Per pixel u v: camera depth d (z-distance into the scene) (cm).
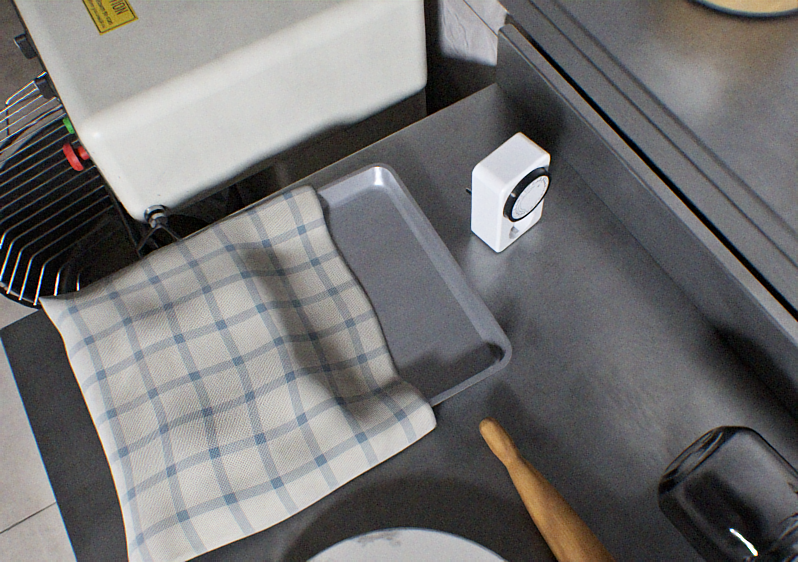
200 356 79.7
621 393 78.7
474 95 99.6
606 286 84.8
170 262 86.0
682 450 75.5
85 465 78.7
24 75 231.6
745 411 77.0
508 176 77.8
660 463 75.0
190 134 92.5
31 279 129.0
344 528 73.9
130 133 87.7
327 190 90.3
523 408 78.6
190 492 72.5
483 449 76.8
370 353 82.2
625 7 32.7
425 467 76.3
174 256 86.5
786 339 71.3
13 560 161.5
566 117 88.1
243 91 91.7
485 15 101.9
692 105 29.8
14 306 192.0
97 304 83.5
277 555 73.1
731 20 31.9
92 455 79.1
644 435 76.4
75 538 75.1
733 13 32.1
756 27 31.6
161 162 93.5
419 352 82.2
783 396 76.2
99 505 76.5
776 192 27.6
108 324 81.9
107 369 79.7
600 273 85.7
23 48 103.9
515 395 79.3
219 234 87.1
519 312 84.0
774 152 28.5
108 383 79.1
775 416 76.5
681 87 30.3
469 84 117.4
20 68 233.2
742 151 28.6
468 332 82.9
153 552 70.5
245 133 97.1
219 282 82.8
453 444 77.2
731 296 75.9
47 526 164.5
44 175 130.7
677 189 81.8
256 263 85.1
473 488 75.0
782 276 28.3
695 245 77.3
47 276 135.8
